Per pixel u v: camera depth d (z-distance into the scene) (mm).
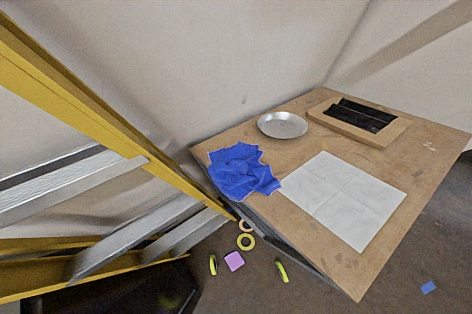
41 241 334
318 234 280
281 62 414
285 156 403
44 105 108
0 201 159
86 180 169
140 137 265
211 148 431
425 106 501
